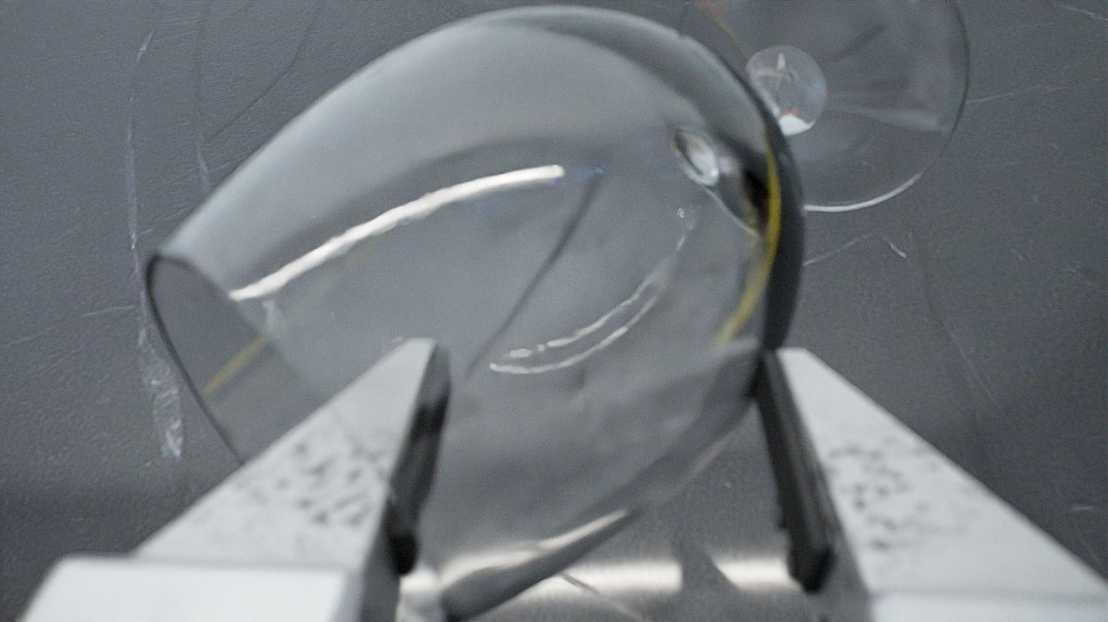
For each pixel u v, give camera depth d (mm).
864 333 338
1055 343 326
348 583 65
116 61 520
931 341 333
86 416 355
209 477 330
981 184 381
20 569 314
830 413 87
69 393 363
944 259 357
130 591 64
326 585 64
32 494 334
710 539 292
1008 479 295
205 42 523
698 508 300
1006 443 303
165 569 65
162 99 490
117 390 361
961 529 72
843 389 91
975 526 73
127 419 351
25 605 305
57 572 65
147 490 329
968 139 399
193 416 349
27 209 442
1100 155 384
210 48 518
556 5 507
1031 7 456
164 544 71
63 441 348
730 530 294
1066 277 345
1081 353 322
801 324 344
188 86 496
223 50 515
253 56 508
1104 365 318
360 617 65
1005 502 290
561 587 288
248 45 516
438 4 522
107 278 404
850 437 84
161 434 345
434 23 509
